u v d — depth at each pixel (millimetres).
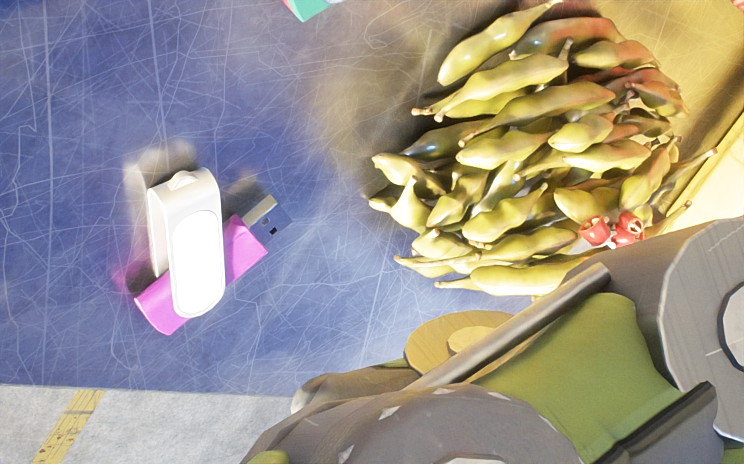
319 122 374
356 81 372
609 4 420
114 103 324
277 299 417
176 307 371
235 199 374
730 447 103
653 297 101
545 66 385
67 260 350
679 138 453
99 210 345
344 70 366
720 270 102
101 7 303
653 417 98
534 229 422
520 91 411
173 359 405
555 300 106
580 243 510
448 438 88
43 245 341
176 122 341
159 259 369
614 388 99
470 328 139
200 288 372
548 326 108
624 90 428
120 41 313
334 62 362
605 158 388
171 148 346
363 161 397
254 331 420
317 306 432
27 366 367
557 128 436
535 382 99
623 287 105
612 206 409
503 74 381
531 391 99
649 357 101
